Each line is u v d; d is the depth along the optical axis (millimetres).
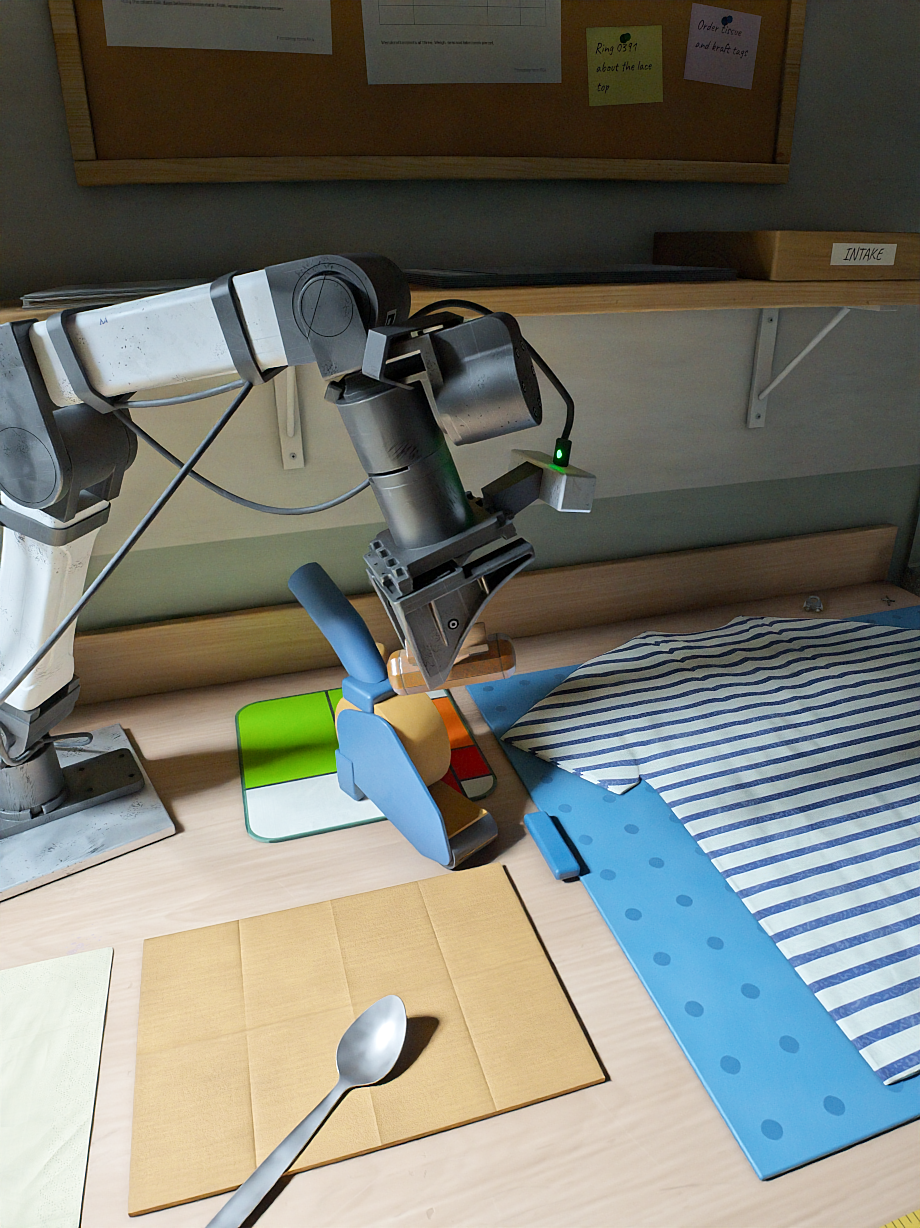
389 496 504
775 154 912
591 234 906
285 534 947
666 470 1061
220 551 933
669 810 740
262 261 820
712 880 657
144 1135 469
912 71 931
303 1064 514
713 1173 448
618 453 1030
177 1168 451
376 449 487
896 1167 444
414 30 761
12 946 609
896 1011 530
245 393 481
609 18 806
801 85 901
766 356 1021
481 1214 431
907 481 1191
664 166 880
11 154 718
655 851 691
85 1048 527
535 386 489
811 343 931
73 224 757
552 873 667
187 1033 535
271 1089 497
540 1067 509
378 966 586
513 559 519
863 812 721
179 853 706
